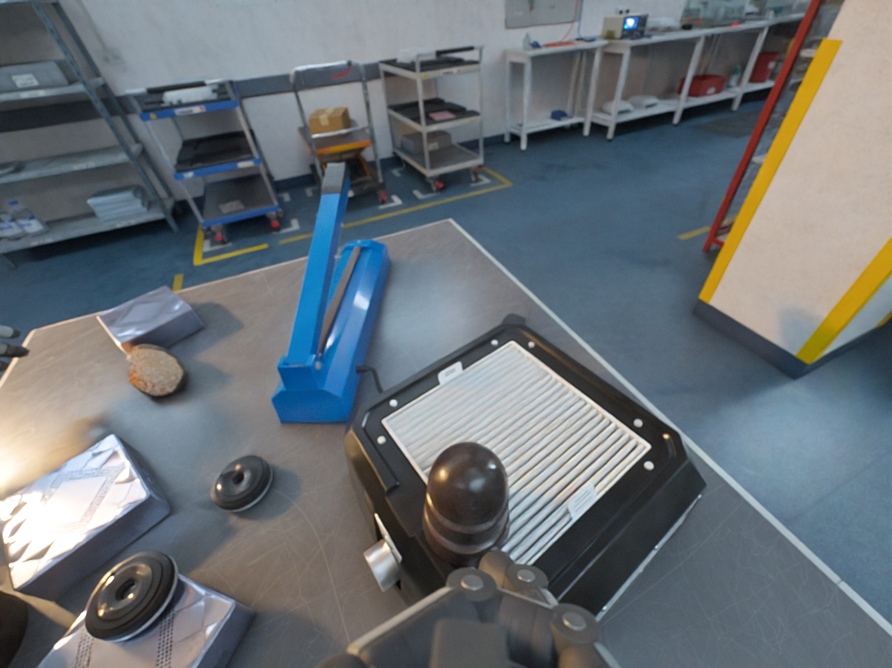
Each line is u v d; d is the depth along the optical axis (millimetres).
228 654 325
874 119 1103
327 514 419
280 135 3259
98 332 692
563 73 4002
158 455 489
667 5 4039
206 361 616
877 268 1203
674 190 2983
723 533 380
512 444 347
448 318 659
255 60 2899
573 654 105
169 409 545
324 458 471
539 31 3647
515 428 363
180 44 2678
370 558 326
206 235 2908
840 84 1144
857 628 319
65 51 2195
